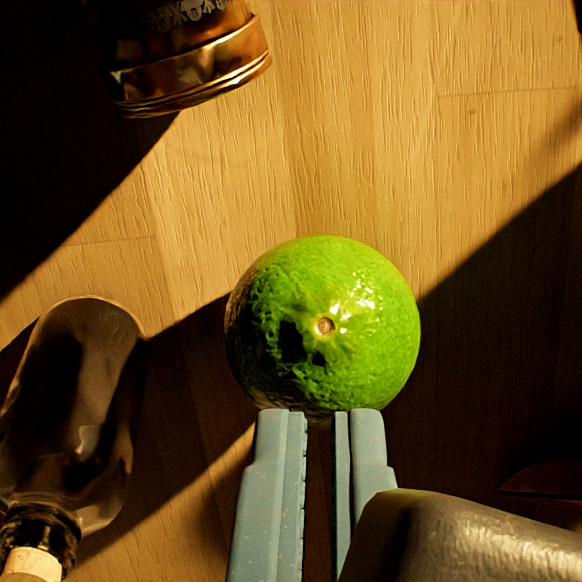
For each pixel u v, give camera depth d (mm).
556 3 204
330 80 216
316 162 229
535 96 218
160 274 249
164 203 236
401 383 209
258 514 145
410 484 299
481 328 260
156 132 224
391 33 209
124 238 242
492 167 230
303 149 227
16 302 254
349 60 213
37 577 173
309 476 296
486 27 208
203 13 170
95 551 321
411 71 215
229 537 315
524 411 280
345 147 227
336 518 145
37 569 174
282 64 214
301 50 212
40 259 246
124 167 230
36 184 232
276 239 243
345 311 192
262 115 222
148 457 291
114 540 317
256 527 142
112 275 249
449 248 244
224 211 238
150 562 324
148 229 241
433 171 231
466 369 269
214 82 175
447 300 254
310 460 291
